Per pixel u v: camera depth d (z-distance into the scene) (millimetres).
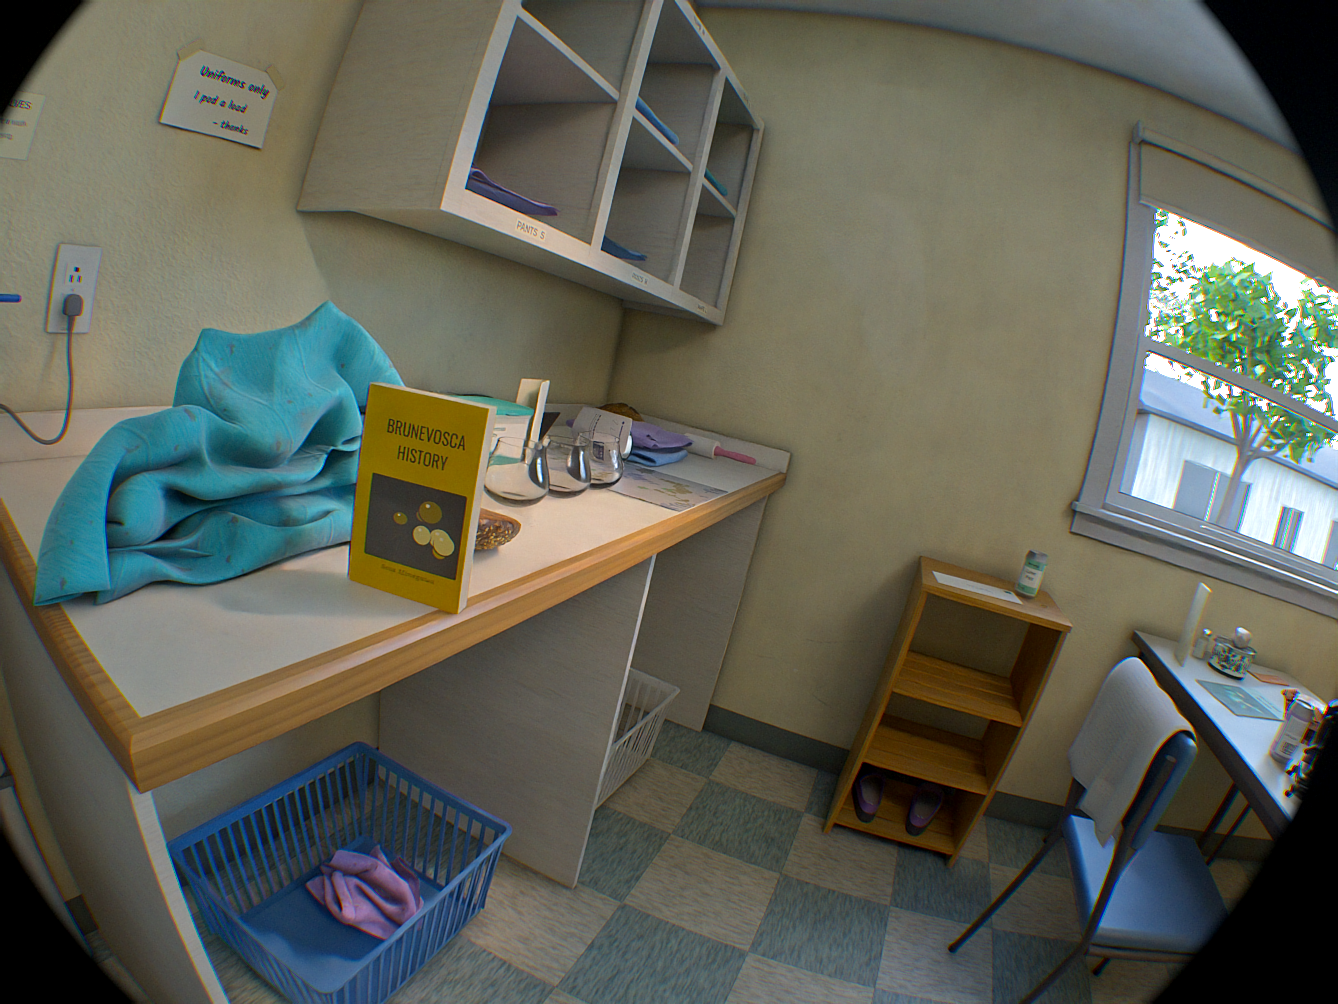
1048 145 1464
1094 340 1489
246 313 849
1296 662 1208
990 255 1590
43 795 536
